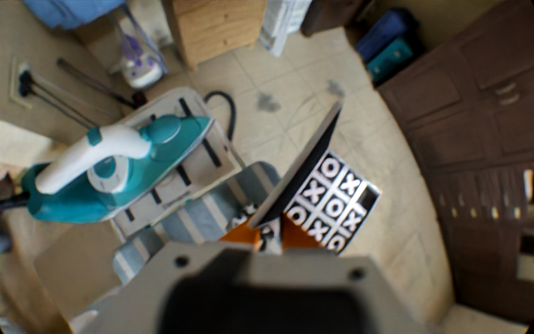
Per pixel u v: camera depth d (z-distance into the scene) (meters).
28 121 0.261
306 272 0.066
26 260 0.731
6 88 0.187
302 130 1.365
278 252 0.323
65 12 0.351
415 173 1.563
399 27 1.081
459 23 0.878
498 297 0.857
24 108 0.251
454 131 1.042
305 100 1.412
